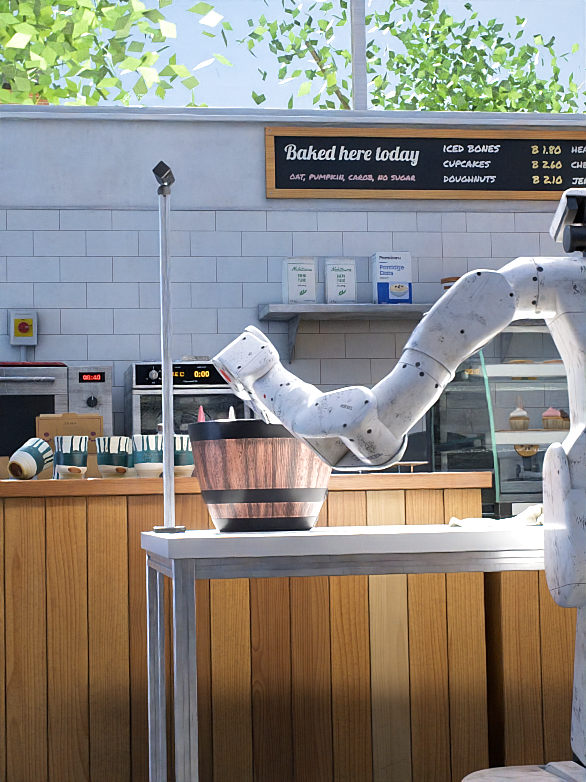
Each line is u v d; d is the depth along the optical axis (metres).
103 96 9.417
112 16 9.519
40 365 6.094
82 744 3.921
